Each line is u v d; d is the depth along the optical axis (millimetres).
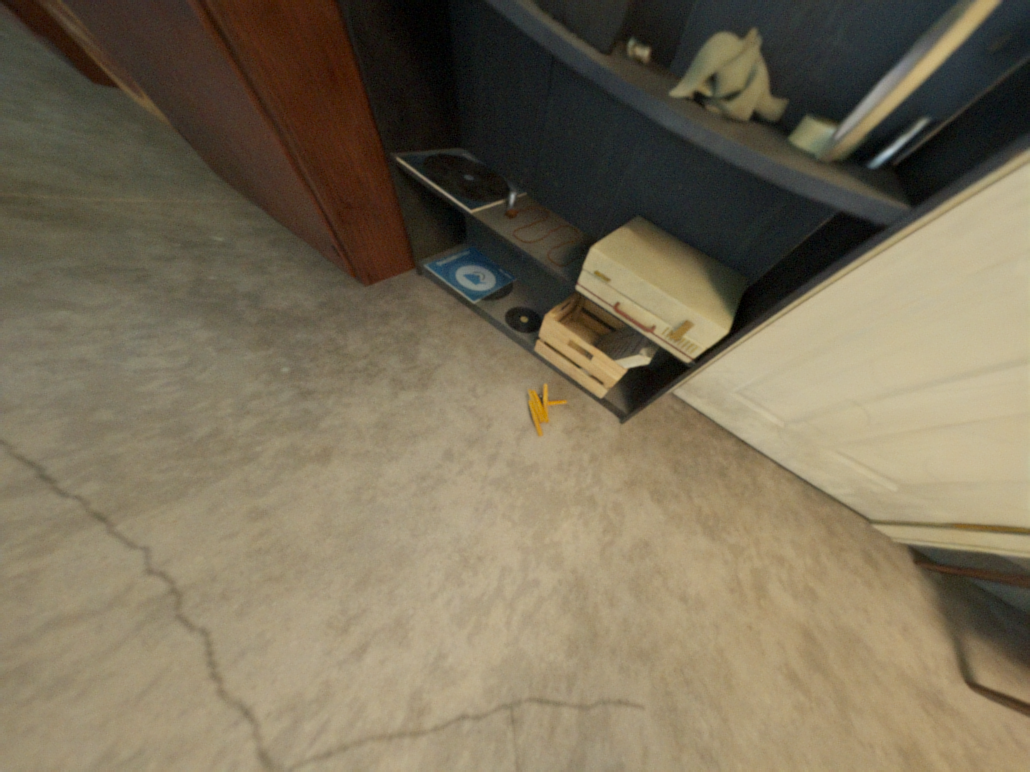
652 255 672
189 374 764
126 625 545
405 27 744
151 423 694
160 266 910
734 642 754
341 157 805
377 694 550
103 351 755
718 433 1157
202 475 659
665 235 759
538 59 733
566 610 685
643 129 707
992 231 579
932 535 1000
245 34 627
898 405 801
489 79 823
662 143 683
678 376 746
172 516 618
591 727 601
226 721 514
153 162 1120
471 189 855
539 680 611
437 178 830
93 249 890
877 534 1077
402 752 530
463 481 783
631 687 648
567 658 641
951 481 875
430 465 783
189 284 901
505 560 706
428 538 689
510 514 768
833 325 748
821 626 842
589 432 988
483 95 856
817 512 1062
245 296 925
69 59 1202
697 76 479
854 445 934
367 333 968
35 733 498
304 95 706
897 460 901
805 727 713
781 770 665
